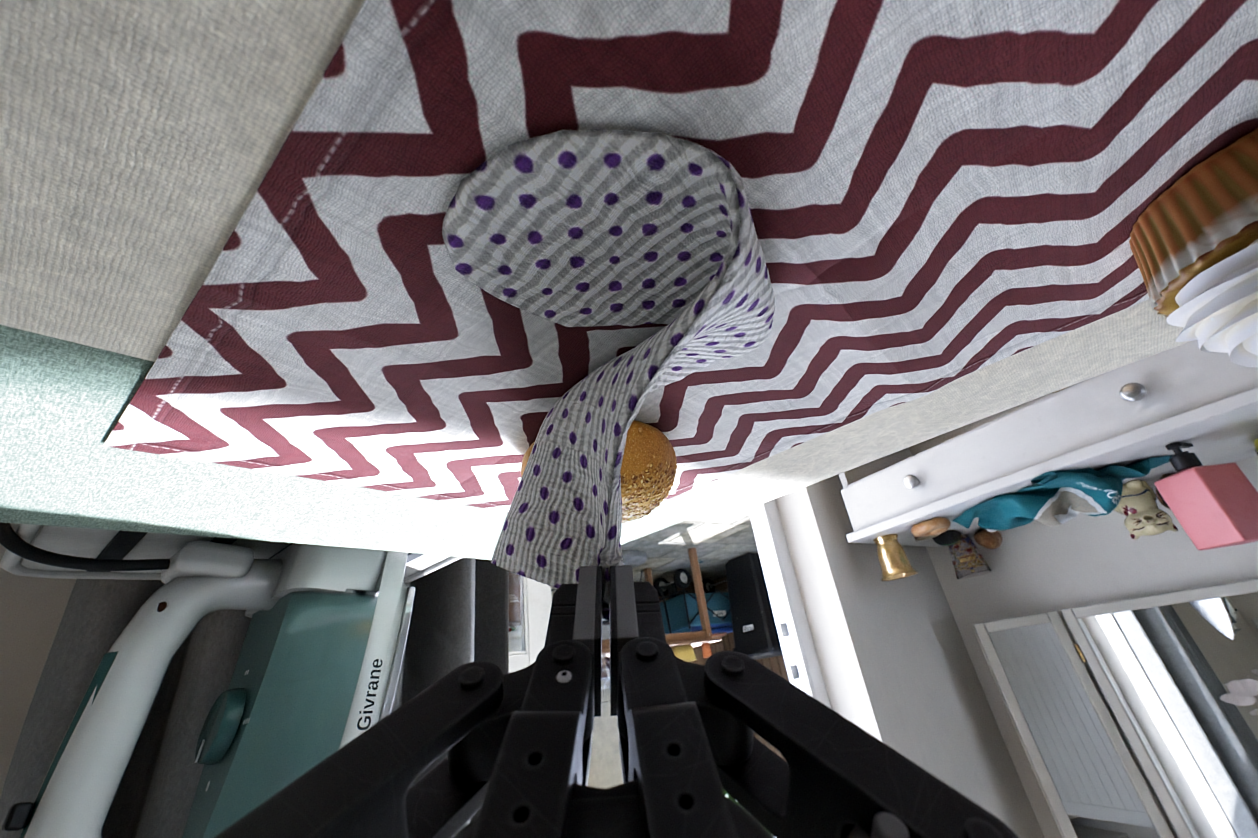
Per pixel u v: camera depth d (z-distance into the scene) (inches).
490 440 9.15
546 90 4.12
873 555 57.18
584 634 4.83
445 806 3.95
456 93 4.06
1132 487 46.12
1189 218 5.93
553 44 3.81
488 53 3.84
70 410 6.86
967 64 4.51
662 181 4.79
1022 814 51.57
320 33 3.66
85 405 6.81
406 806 3.95
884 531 50.00
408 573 20.47
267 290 5.46
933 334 8.28
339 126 4.15
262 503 10.17
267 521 10.97
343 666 14.01
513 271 5.53
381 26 3.62
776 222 5.60
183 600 13.23
